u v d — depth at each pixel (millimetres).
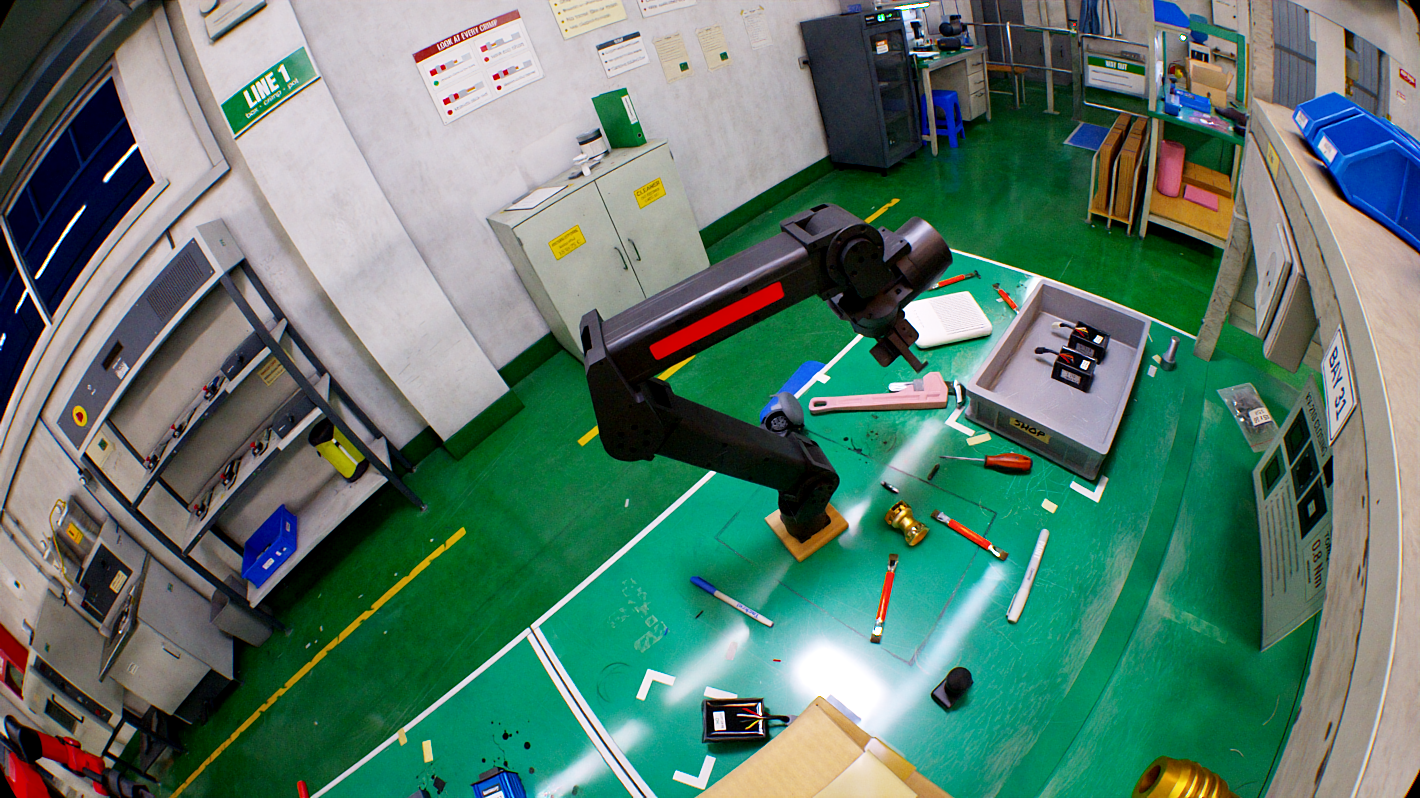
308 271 1732
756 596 625
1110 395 637
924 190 3034
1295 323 180
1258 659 272
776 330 2352
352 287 1716
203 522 1378
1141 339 609
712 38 2548
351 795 480
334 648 1656
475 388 2304
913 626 528
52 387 732
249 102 1064
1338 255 97
